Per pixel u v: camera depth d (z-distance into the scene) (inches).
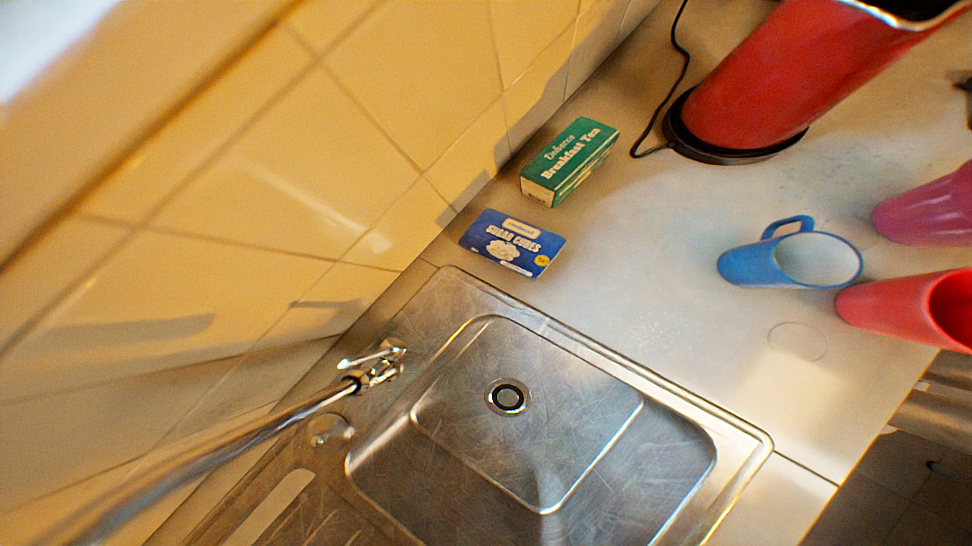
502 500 18.63
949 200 11.16
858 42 9.12
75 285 5.63
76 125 3.82
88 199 4.90
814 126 15.86
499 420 20.61
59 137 3.78
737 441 12.88
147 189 5.40
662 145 16.93
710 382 13.66
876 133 15.28
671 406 13.59
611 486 16.64
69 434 7.69
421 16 7.19
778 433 12.80
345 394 11.97
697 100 14.45
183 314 7.84
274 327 11.41
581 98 18.54
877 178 14.74
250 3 4.28
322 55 6.17
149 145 5.01
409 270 17.42
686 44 18.35
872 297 11.94
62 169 3.99
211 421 12.56
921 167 14.55
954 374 27.67
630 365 14.22
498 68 11.07
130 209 5.42
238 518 15.31
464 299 16.37
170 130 5.09
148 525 14.74
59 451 7.81
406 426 20.62
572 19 12.57
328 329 15.08
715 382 13.63
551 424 20.05
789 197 15.16
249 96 5.62
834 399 12.80
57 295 5.47
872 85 15.93
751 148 14.74
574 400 20.20
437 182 13.29
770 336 13.75
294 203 8.11
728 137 14.33
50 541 4.60
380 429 17.86
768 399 13.16
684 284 14.89
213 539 15.25
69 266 5.31
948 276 11.07
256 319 10.24
